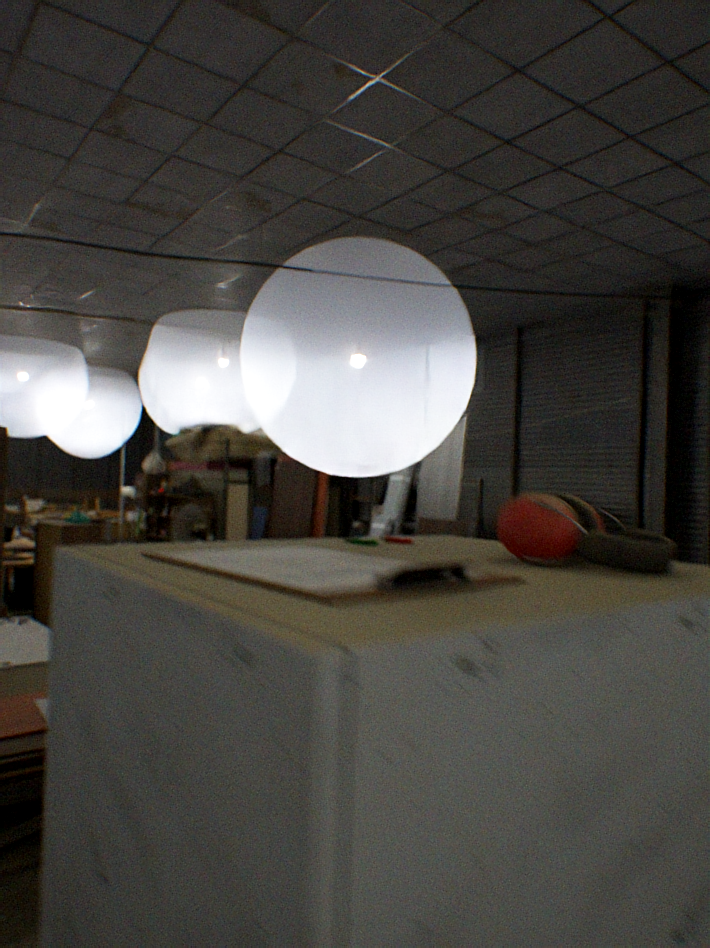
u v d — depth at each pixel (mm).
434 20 3608
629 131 4665
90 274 8413
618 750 504
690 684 567
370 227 6567
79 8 3608
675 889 556
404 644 377
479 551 909
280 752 372
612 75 4039
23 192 6007
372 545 946
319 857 345
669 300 8102
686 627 562
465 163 5196
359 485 13629
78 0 3547
